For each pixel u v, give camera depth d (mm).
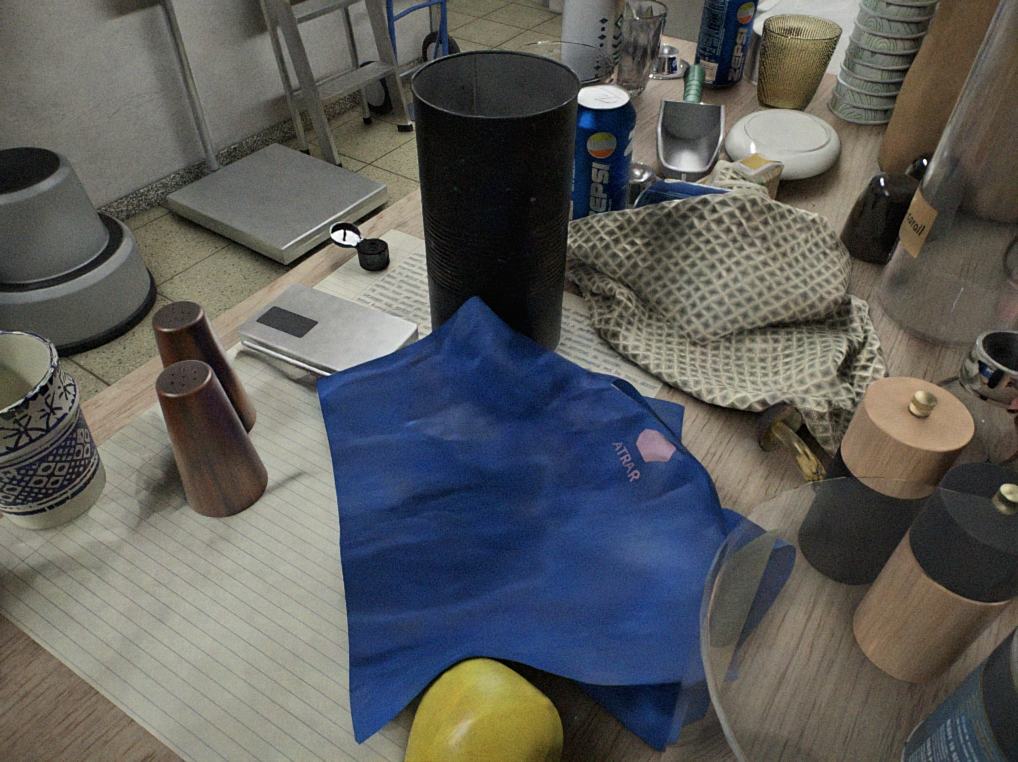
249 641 390
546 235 467
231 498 440
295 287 589
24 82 1932
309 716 362
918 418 353
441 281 496
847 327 564
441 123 413
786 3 1285
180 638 391
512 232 452
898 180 624
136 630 394
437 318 527
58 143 2065
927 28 804
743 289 540
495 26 3668
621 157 629
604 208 659
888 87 834
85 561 424
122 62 2124
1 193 1642
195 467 420
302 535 439
